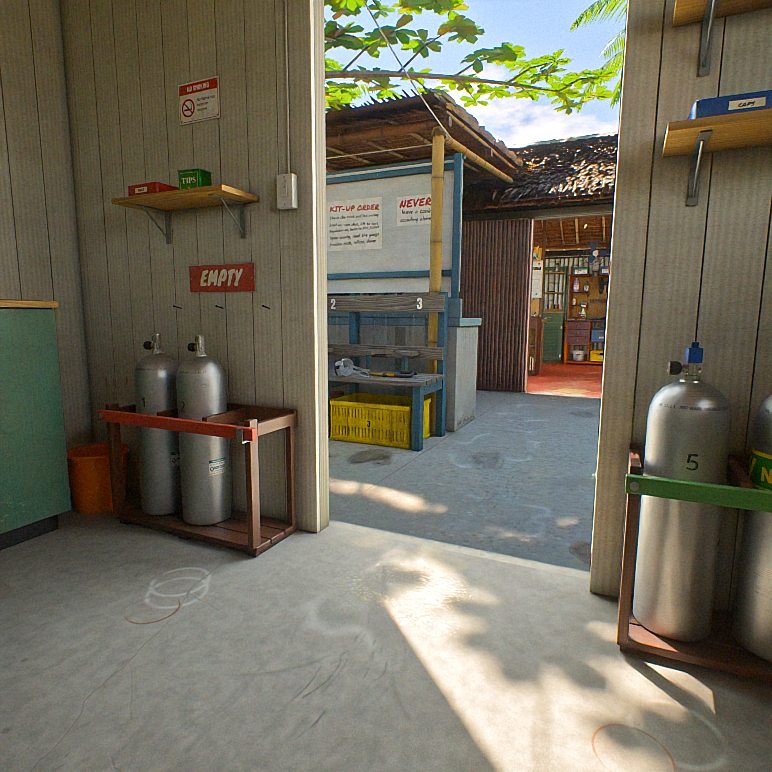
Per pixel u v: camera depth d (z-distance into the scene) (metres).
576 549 1.904
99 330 2.419
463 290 5.792
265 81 1.872
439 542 1.955
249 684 1.199
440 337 3.564
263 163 1.919
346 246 4.028
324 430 2.021
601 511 1.559
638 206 1.418
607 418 1.519
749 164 1.303
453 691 1.181
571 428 3.965
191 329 2.174
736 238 1.333
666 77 1.354
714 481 1.244
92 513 2.212
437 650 1.325
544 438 3.634
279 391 2.018
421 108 3.497
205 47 1.965
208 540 1.907
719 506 1.264
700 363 1.401
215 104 1.972
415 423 3.243
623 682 1.214
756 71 1.274
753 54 1.273
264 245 1.963
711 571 1.284
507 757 1.006
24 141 2.168
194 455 1.953
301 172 1.854
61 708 1.124
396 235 3.840
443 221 3.675
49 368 1.923
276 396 2.027
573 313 9.497
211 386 1.940
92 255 2.376
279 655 1.301
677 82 1.345
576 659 1.294
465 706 1.136
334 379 3.422
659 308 1.426
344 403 3.454
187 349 2.198
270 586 1.631
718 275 1.359
